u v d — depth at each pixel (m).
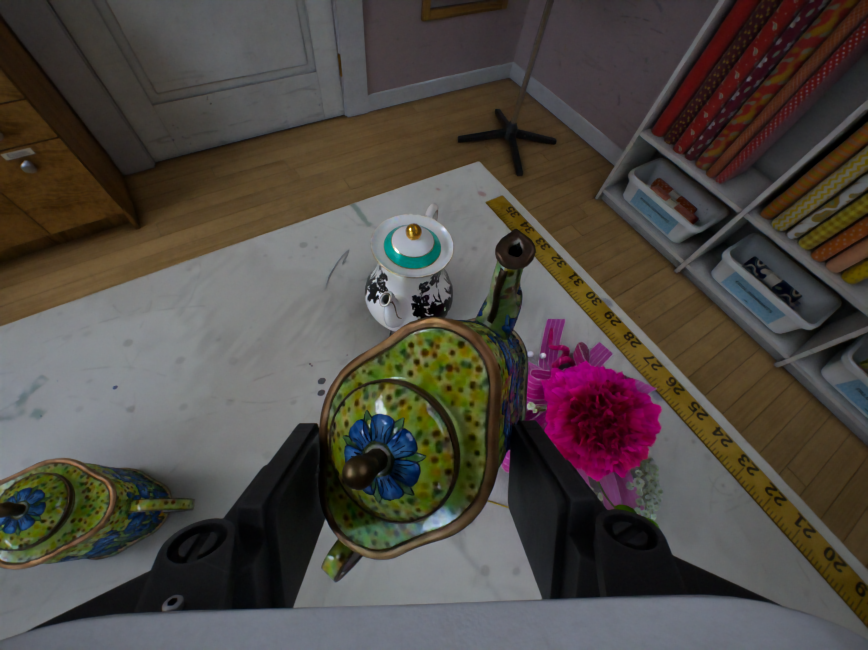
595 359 0.301
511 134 1.850
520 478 0.099
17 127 0.974
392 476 0.078
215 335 0.276
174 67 1.357
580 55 1.832
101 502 0.174
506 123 1.903
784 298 1.406
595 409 0.223
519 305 0.099
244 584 0.063
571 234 1.642
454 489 0.083
